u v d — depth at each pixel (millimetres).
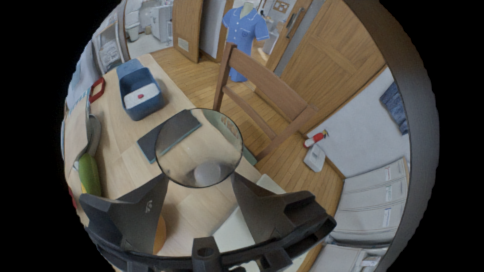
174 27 1197
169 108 265
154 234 54
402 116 472
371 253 348
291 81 1109
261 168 1022
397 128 575
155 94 227
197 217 180
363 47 505
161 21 1187
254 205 78
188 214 177
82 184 64
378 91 592
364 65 581
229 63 406
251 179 248
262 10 2745
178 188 193
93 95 178
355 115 840
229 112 1215
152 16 1154
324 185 1151
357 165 1055
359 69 628
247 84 1560
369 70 573
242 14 828
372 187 776
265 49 2437
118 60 901
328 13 501
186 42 1279
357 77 675
